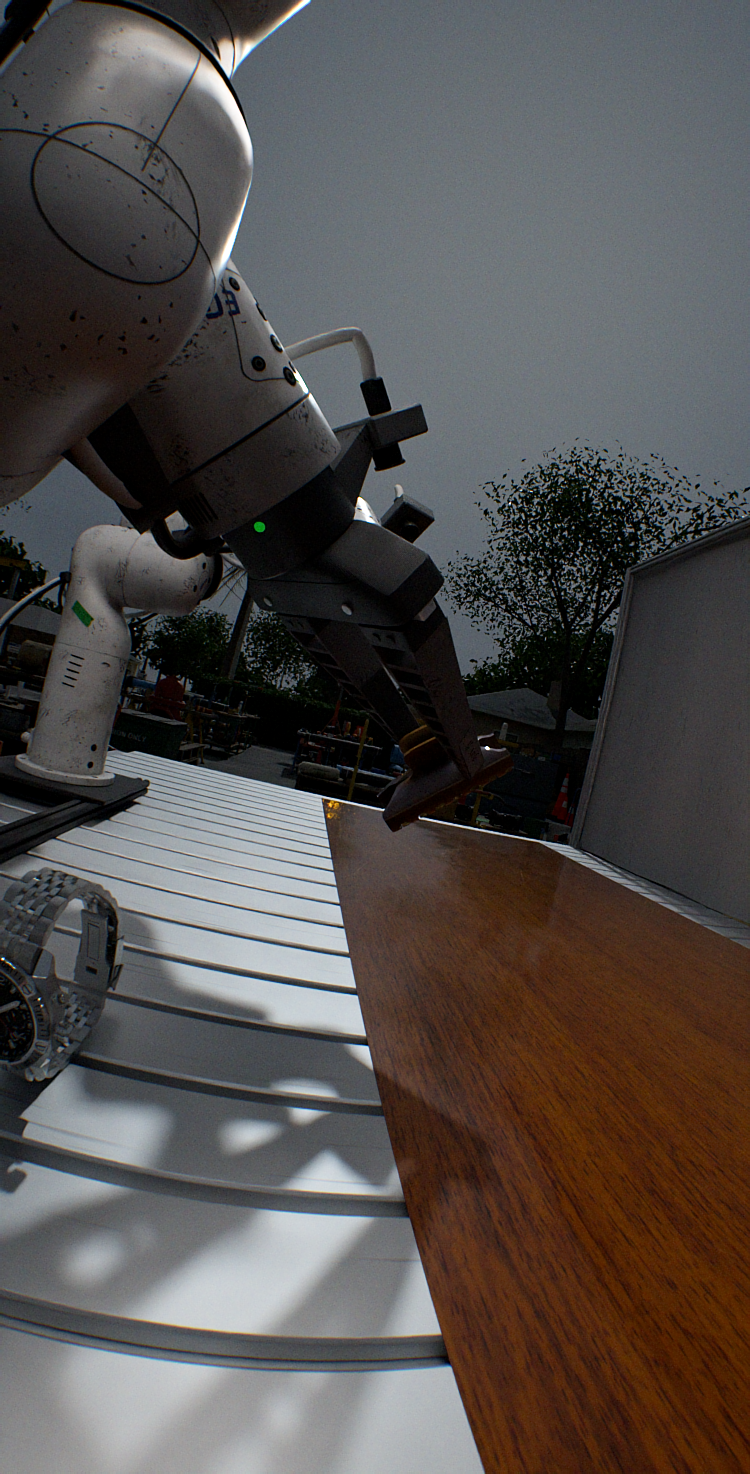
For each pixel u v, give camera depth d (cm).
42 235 6.8
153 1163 14.6
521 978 41.6
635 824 119.0
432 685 26.1
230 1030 24.7
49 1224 10.5
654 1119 23.9
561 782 1189.1
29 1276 8.6
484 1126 21.7
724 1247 14.7
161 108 7.7
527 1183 18.1
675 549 121.3
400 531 47.3
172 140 8.2
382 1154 18.6
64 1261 9.5
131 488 16.6
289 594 25.7
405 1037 28.7
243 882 49.0
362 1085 23.2
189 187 9.0
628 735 132.4
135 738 462.9
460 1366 9.6
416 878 68.1
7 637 482.0
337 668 31.5
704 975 50.1
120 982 25.6
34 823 40.1
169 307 9.7
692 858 98.9
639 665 134.2
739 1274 13.3
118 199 7.5
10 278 6.9
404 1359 10.3
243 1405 7.3
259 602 29.1
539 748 1371.4
